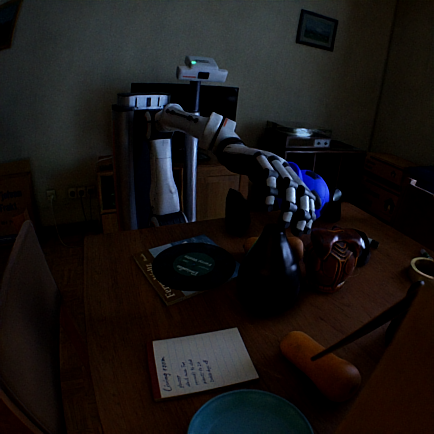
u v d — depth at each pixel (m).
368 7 2.648
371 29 2.783
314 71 2.609
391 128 3.150
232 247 0.702
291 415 0.332
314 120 2.828
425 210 0.968
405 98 2.957
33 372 0.236
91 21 1.372
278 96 2.501
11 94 1.166
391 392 0.155
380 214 2.885
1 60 0.989
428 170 2.530
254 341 0.456
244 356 0.415
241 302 0.535
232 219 0.753
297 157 2.618
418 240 0.986
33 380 0.225
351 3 2.521
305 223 0.513
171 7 1.679
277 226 0.511
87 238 0.596
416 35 2.725
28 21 1.027
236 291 0.561
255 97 2.378
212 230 0.757
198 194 1.901
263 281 0.479
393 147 3.162
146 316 0.446
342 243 0.583
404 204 1.039
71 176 1.692
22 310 0.275
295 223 0.507
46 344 0.327
